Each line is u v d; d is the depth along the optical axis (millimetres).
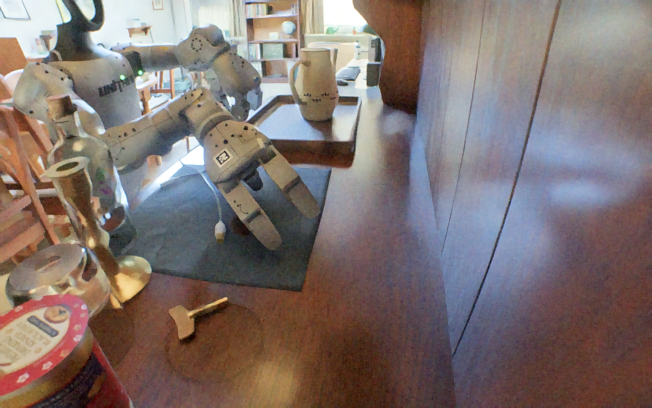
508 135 193
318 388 251
